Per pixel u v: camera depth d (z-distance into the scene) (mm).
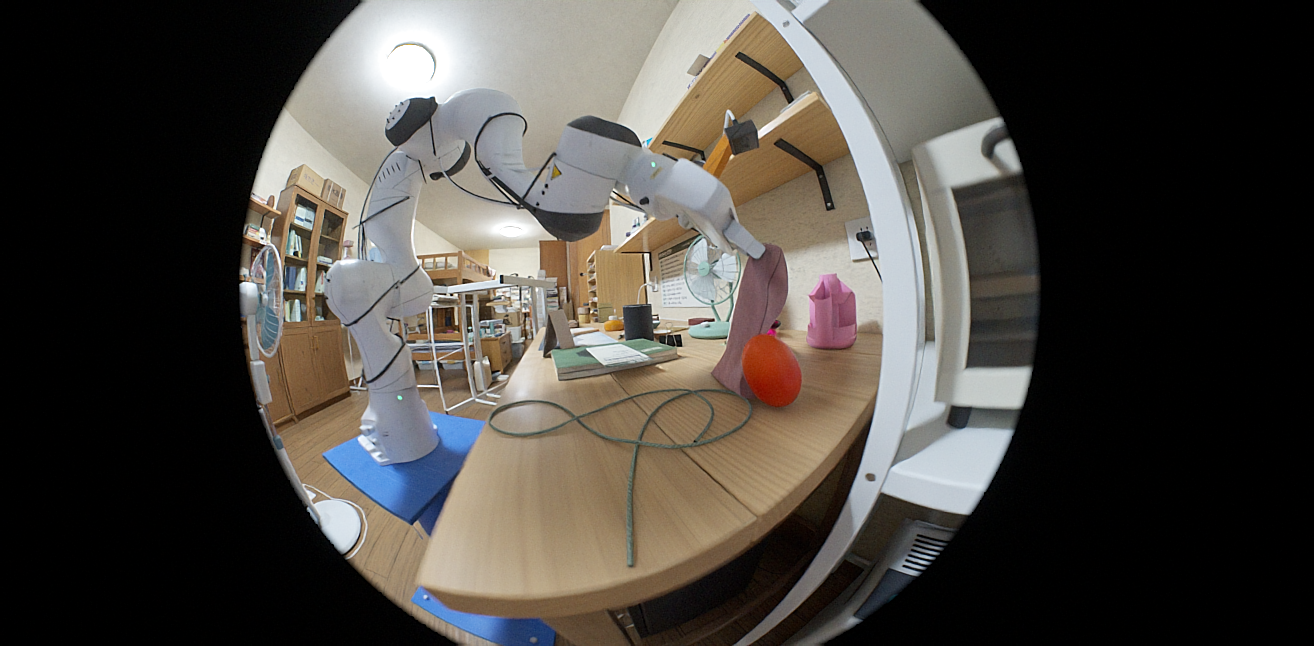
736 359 219
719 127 643
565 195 262
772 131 303
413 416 263
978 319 86
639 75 1302
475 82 1048
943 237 63
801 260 483
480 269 3562
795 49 94
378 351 229
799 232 479
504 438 146
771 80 406
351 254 1404
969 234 96
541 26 770
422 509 134
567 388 273
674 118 607
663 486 101
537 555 50
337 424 555
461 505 67
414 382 296
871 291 319
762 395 163
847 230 354
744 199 610
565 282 4680
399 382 255
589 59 1129
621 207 1826
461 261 2637
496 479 97
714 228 211
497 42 784
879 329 301
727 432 145
